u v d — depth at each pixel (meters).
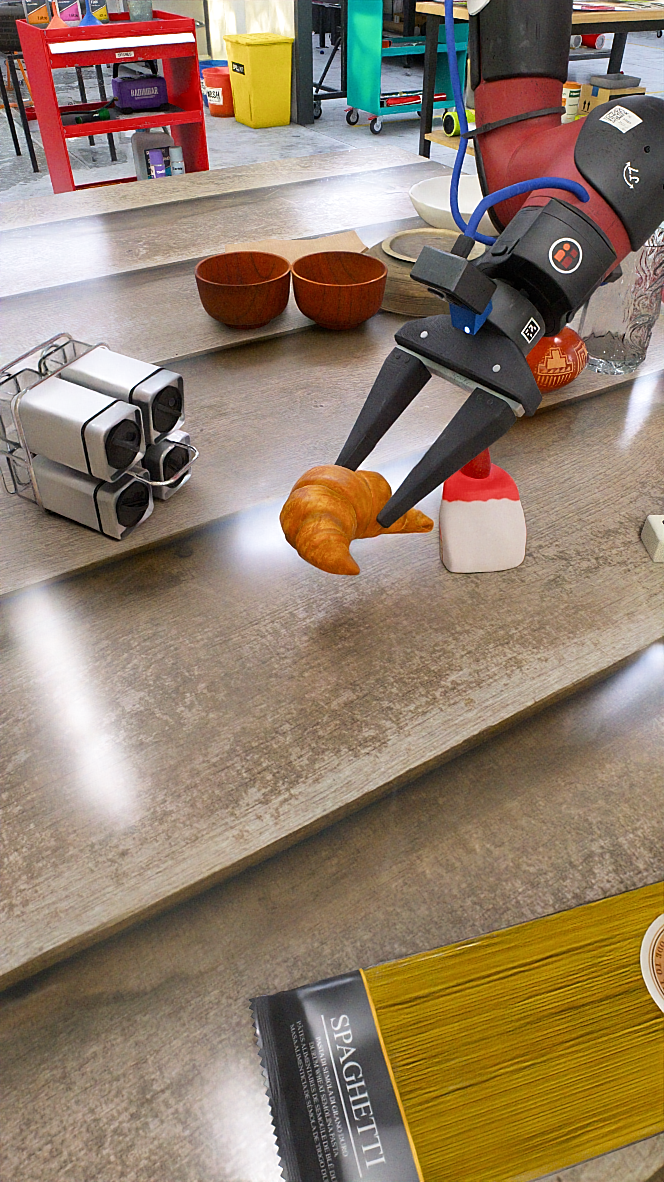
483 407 0.532
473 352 0.548
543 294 0.530
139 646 0.551
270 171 1.501
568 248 0.499
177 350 0.905
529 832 0.442
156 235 1.215
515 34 0.603
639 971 0.366
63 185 3.357
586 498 0.686
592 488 0.697
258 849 0.434
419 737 0.492
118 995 0.375
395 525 0.571
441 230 1.069
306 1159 0.314
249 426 0.776
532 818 0.449
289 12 4.941
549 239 0.500
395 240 1.045
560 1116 0.321
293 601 0.586
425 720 0.502
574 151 0.532
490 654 0.545
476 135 0.661
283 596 0.590
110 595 0.590
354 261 0.969
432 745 0.487
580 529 0.652
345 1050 0.340
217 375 0.858
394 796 0.460
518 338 0.542
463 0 3.490
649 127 0.518
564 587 0.598
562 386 0.803
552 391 0.816
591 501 0.682
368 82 4.952
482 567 0.604
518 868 0.426
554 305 0.531
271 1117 0.337
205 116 5.541
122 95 3.318
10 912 0.406
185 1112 0.338
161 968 0.385
